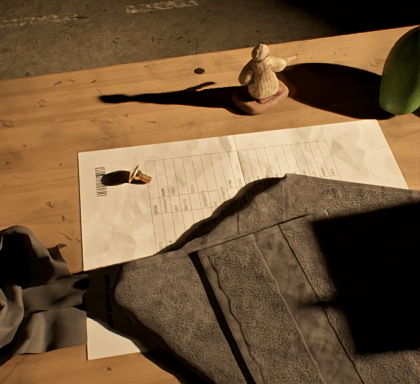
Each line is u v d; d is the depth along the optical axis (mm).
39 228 378
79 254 367
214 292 337
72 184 400
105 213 385
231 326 325
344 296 342
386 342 326
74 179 402
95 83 460
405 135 437
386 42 503
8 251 359
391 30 513
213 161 415
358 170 415
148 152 418
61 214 385
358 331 330
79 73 467
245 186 403
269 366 313
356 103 456
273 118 444
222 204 393
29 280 338
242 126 438
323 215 375
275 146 426
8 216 382
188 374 323
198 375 315
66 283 348
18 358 326
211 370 312
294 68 479
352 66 482
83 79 463
